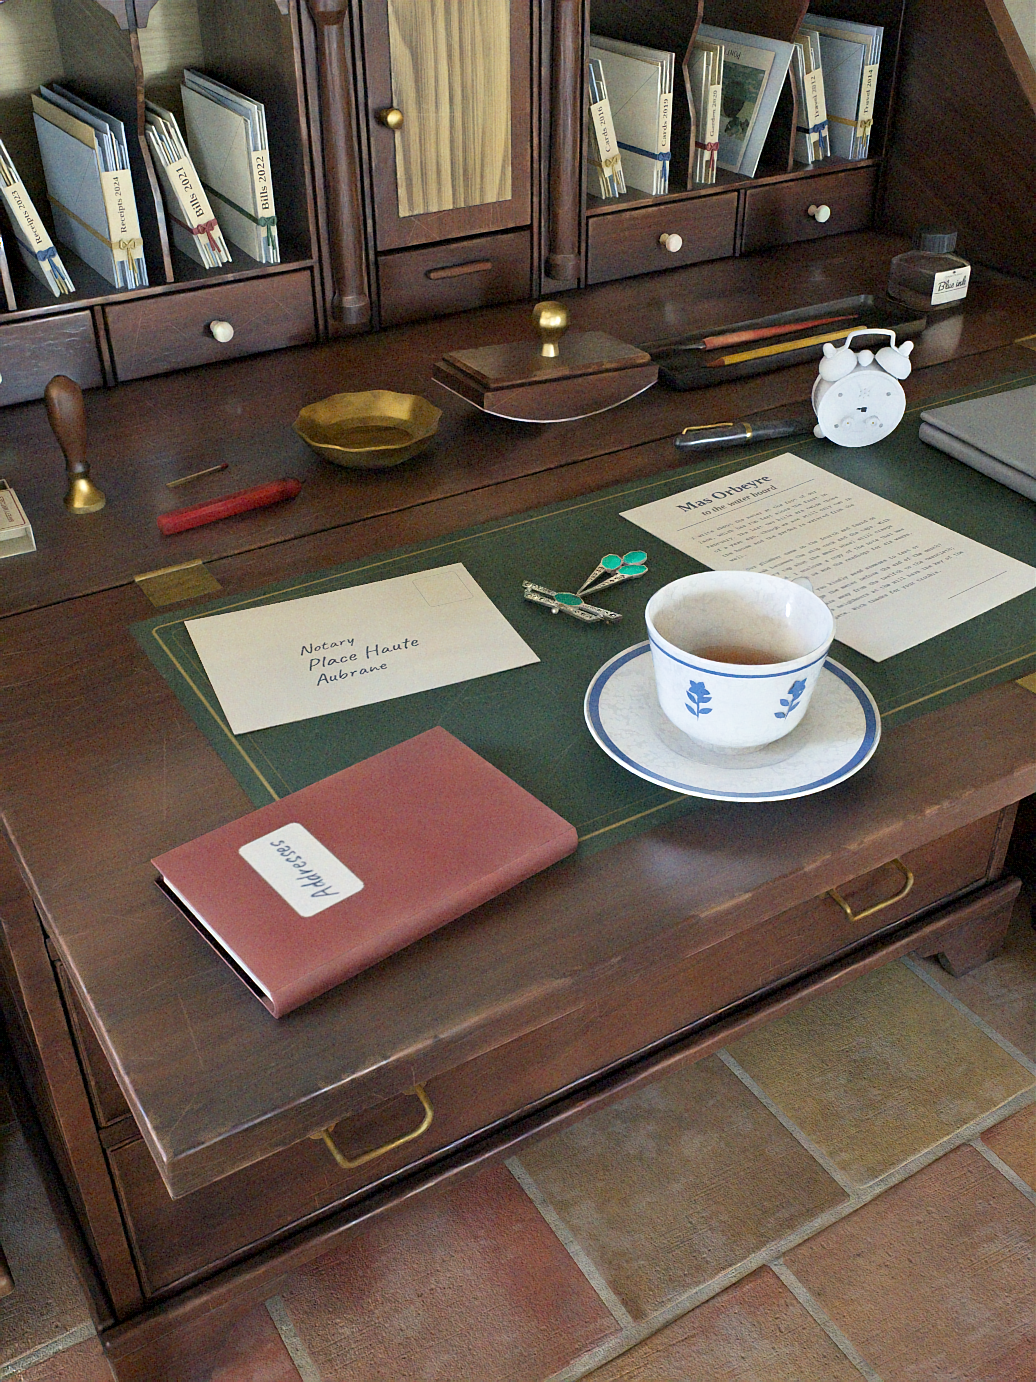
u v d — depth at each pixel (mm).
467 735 669
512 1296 1250
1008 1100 1427
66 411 830
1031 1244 1289
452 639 740
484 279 1165
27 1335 1222
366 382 1044
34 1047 970
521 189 1142
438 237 1123
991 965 1584
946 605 767
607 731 647
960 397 1011
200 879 565
